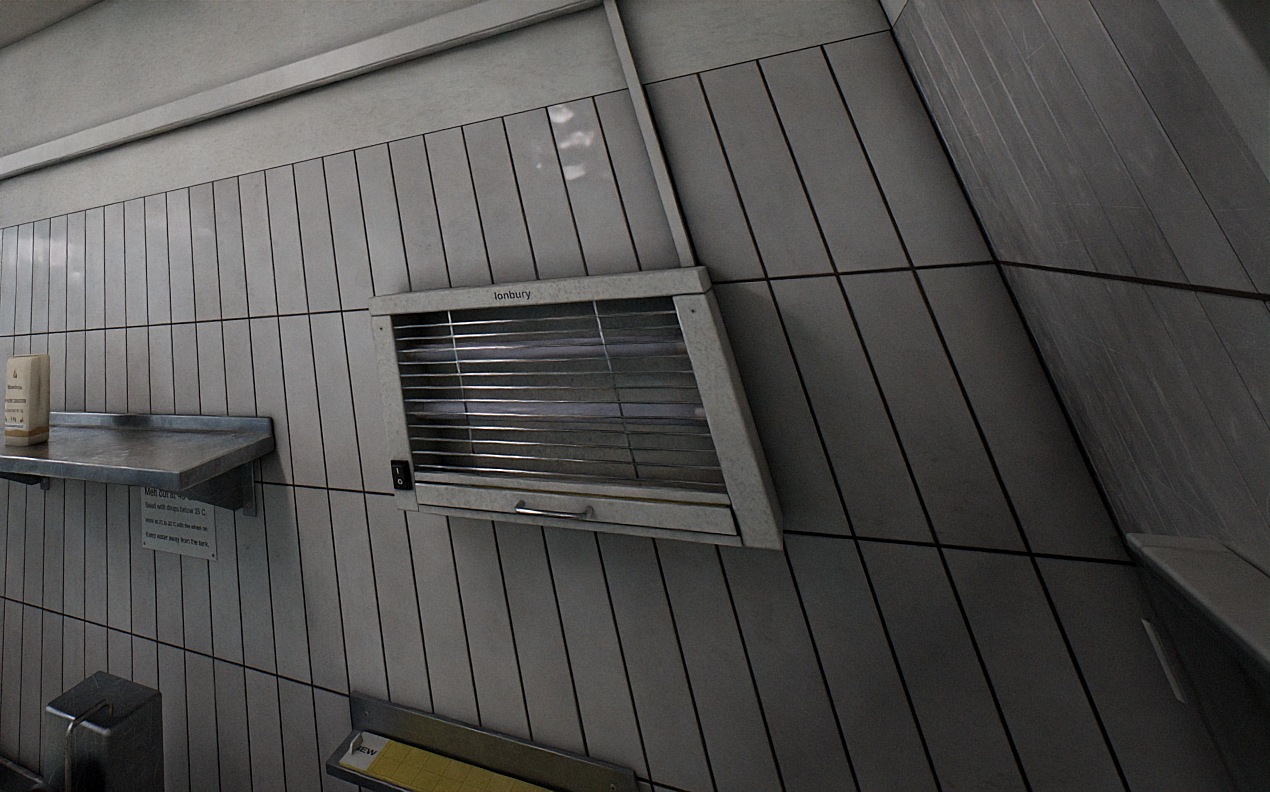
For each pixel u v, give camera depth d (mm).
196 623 1322
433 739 1023
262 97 1483
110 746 1037
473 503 957
